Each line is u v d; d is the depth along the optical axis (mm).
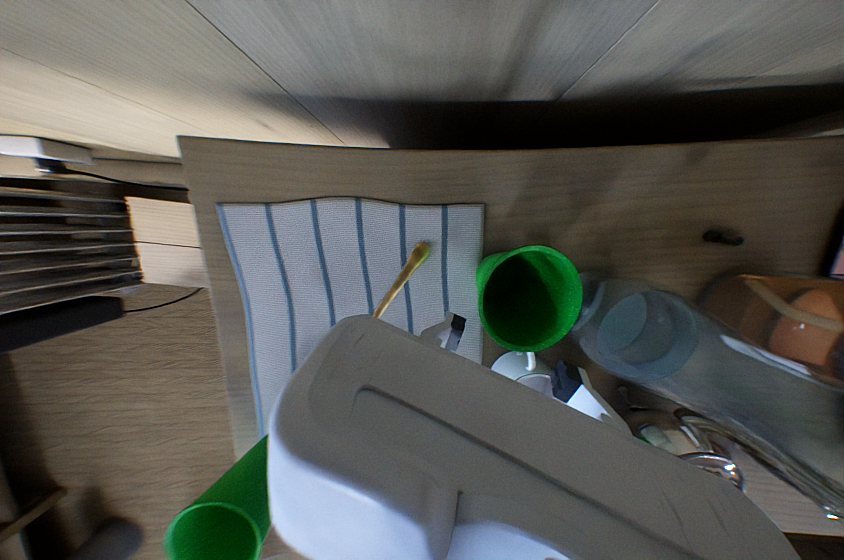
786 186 289
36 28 246
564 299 221
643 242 301
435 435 98
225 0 196
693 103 351
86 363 1281
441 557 72
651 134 465
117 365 1284
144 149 669
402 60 247
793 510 375
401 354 121
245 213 294
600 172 285
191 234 686
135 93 358
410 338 132
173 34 236
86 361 1279
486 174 285
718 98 343
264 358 332
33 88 369
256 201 292
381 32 214
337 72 270
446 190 288
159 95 357
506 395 120
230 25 219
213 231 300
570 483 97
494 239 300
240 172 286
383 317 321
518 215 294
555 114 363
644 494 103
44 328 828
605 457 110
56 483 1418
